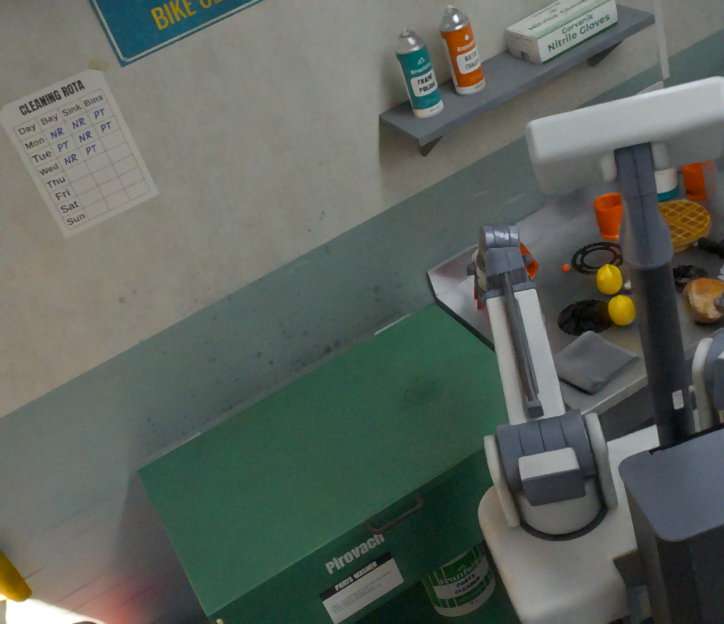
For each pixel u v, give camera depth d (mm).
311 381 2336
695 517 1218
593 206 2578
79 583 2407
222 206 2123
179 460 2254
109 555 2409
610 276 2232
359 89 2143
